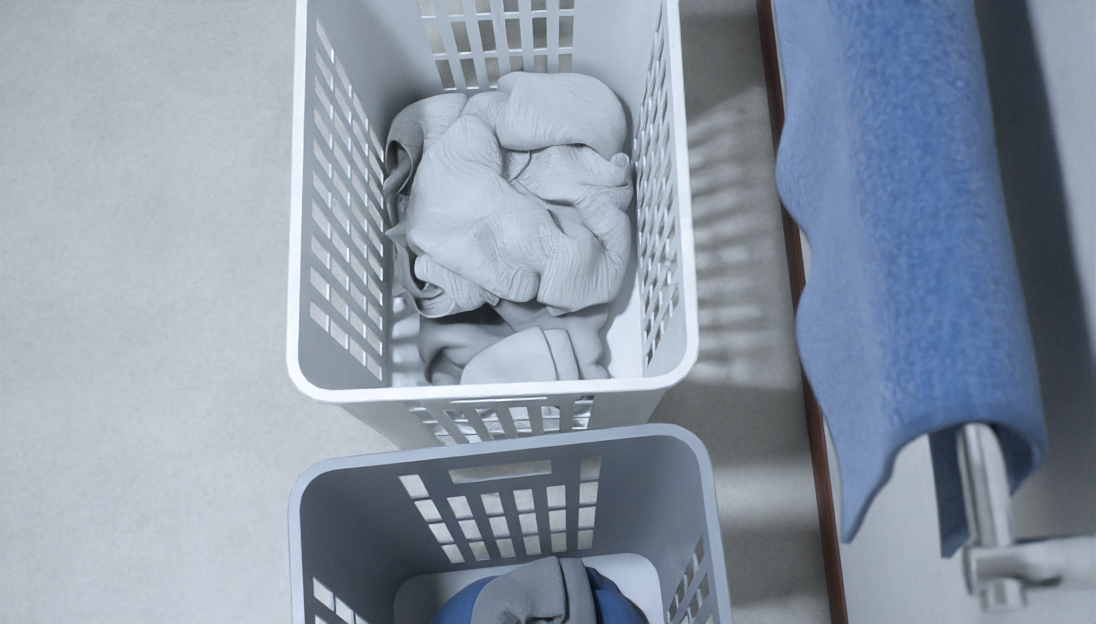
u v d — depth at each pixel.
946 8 0.639
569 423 1.429
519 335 1.525
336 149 1.669
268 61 1.708
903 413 0.600
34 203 1.666
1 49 1.729
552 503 1.532
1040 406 0.601
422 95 1.661
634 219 1.622
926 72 0.626
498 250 1.521
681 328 1.297
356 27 1.532
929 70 0.626
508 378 1.496
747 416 1.552
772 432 1.545
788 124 0.810
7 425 1.586
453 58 1.602
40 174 1.677
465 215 1.549
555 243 1.521
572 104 1.590
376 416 1.367
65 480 1.564
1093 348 0.673
